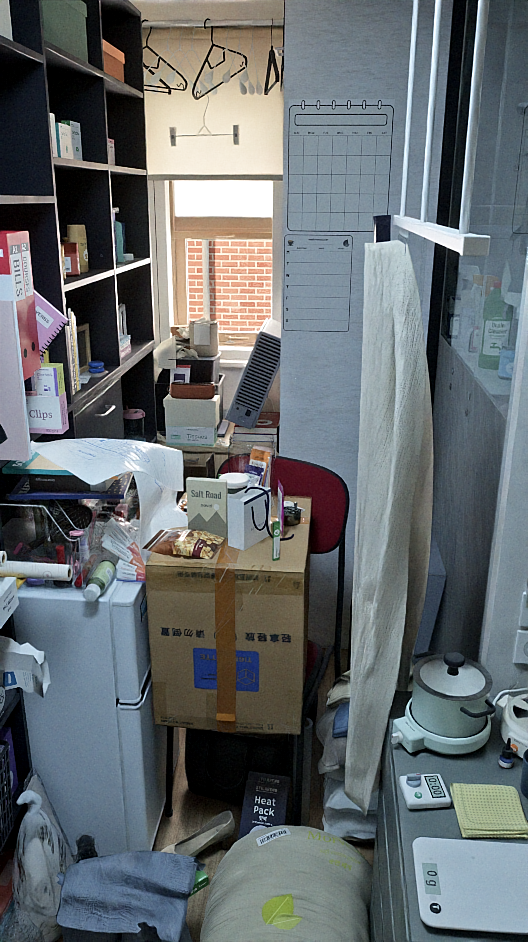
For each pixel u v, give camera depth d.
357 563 1.700
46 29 1.983
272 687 1.957
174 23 2.997
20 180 2.034
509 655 1.696
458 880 1.198
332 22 2.416
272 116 3.364
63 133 2.215
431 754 1.498
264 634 1.904
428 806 1.356
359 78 2.464
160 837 2.252
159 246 3.691
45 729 2.010
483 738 1.487
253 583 1.860
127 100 2.936
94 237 2.598
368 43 2.427
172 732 2.252
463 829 1.311
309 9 2.409
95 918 1.748
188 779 2.399
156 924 1.743
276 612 1.882
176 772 2.509
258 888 1.802
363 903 1.906
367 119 2.503
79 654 1.918
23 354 1.733
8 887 1.982
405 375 1.414
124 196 3.060
